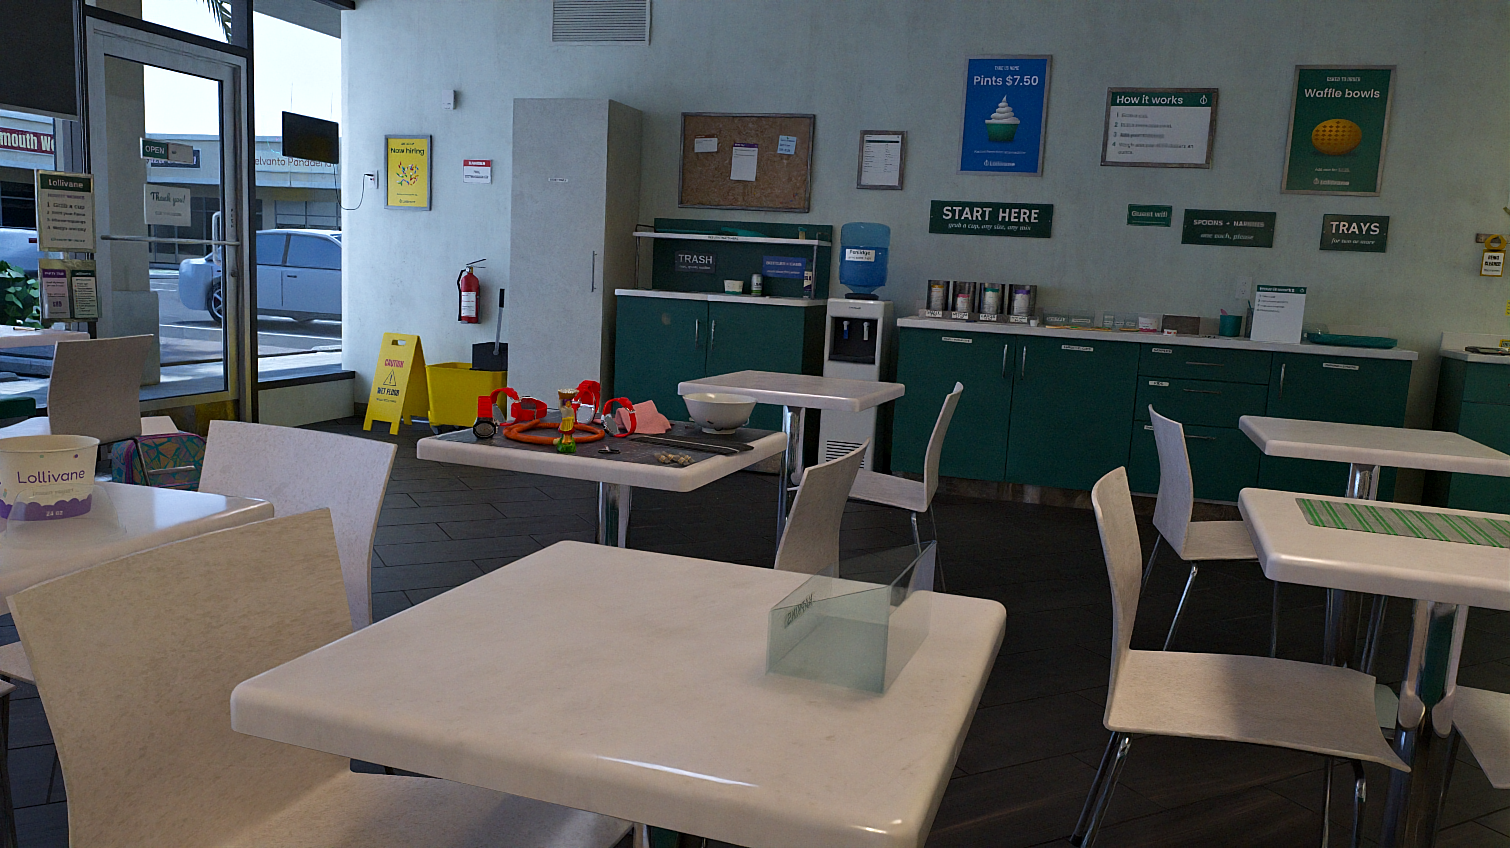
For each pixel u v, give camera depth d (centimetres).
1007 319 584.4
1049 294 606.1
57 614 109.4
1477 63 535.9
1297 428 306.3
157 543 136.7
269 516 156.9
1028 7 590.8
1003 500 573.6
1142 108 580.1
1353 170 556.0
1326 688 193.2
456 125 695.3
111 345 363.9
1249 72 564.6
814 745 86.2
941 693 98.4
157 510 148.6
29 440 147.5
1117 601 174.1
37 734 250.7
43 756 240.5
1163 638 362.0
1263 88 563.7
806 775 81.1
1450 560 159.2
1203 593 418.0
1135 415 545.8
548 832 130.9
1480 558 161.5
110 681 113.9
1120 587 195.9
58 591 110.1
